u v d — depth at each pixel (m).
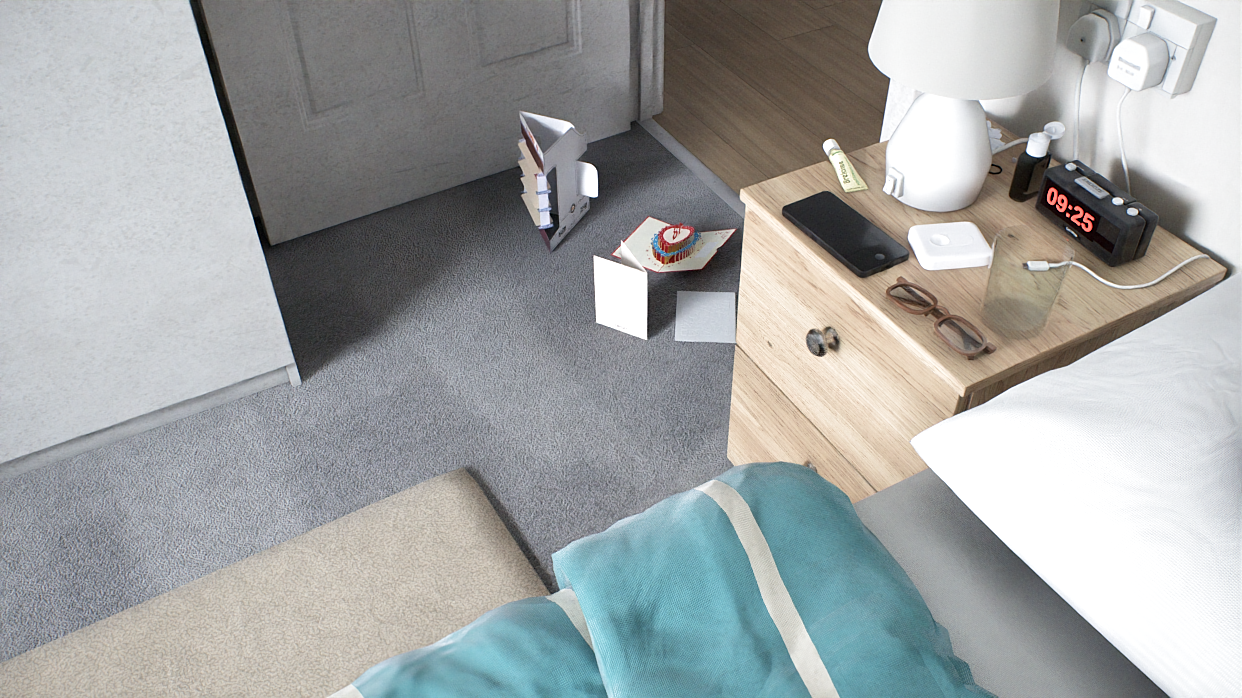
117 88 1.417
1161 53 1.154
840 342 1.250
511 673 0.762
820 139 2.449
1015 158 1.362
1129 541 0.744
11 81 1.349
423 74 2.118
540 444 1.766
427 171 2.253
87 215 1.497
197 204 1.567
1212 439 0.759
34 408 1.632
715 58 2.741
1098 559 0.759
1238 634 0.693
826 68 2.695
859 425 1.274
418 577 1.562
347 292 2.063
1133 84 1.171
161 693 1.430
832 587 0.793
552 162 2.040
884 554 0.831
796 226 1.266
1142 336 0.890
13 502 1.688
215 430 1.798
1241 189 1.175
